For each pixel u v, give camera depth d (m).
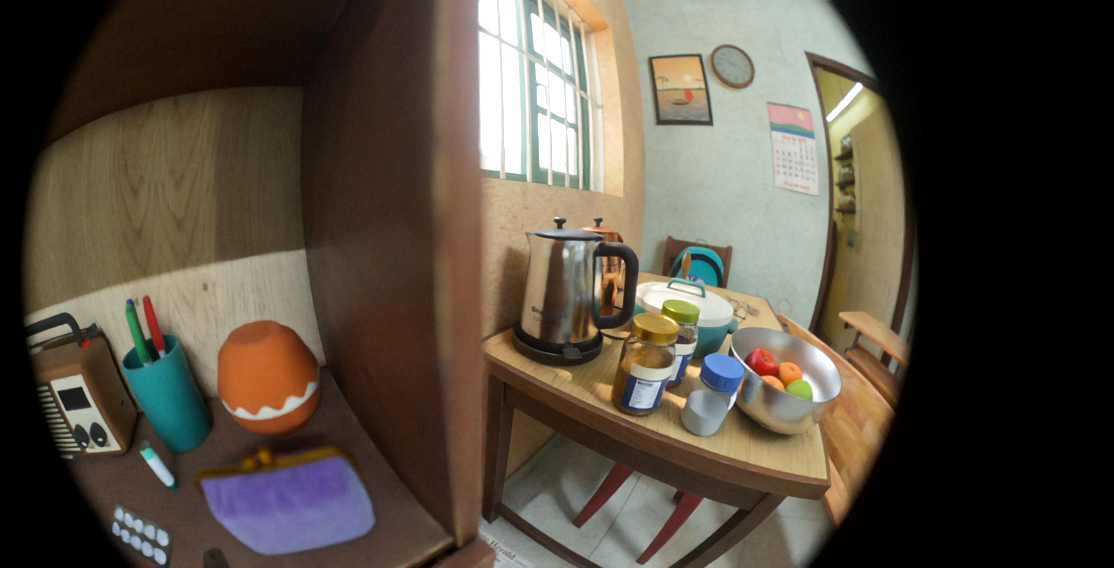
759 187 0.789
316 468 0.105
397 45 0.073
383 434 0.163
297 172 0.252
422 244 0.077
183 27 0.056
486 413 0.605
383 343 0.117
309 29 0.130
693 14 0.710
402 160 0.079
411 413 0.110
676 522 0.353
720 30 0.636
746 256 0.909
